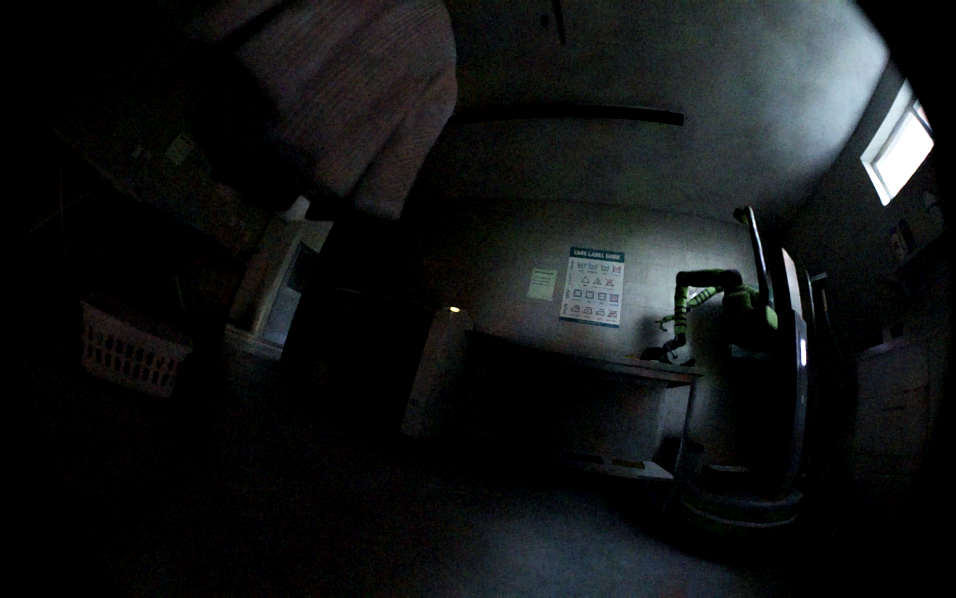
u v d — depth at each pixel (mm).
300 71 244
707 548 581
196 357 1280
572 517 1002
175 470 344
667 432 1635
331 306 2936
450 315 1942
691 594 342
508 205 2831
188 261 1666
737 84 887
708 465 1359
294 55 224
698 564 489
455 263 2757
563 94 1535
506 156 2284
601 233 2390
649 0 712
